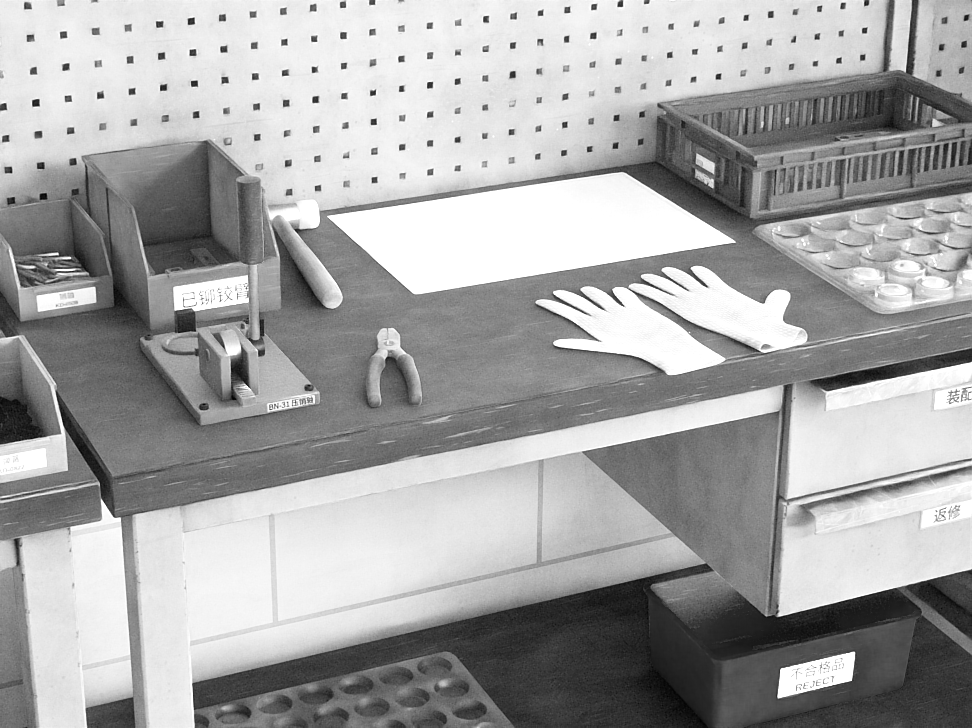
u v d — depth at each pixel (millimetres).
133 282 2339
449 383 2185
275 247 2338
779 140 2866
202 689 2805
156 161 2490
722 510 2514
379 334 2265
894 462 2431
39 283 2379
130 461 2018
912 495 2416
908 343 2345
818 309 2372
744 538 2477
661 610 2790
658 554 3141
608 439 2264
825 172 2641
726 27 2803
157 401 2140
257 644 2899
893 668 2789
